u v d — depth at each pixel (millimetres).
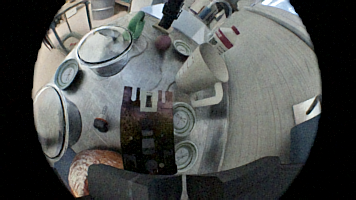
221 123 237
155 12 480
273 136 92
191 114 239
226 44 227
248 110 189
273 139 89
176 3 162
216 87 166
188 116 238
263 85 164
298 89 55
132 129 92
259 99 166
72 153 58
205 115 290
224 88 292
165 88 239
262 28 177
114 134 139
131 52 213
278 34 104
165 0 1234
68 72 89
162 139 107
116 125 147
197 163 215
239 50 305
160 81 237
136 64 212
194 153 204
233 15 452
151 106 114
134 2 959
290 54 73
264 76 166
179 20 800
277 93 116
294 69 66
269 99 136
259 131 132
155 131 106
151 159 90
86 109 116
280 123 87
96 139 111
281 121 87
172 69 273
